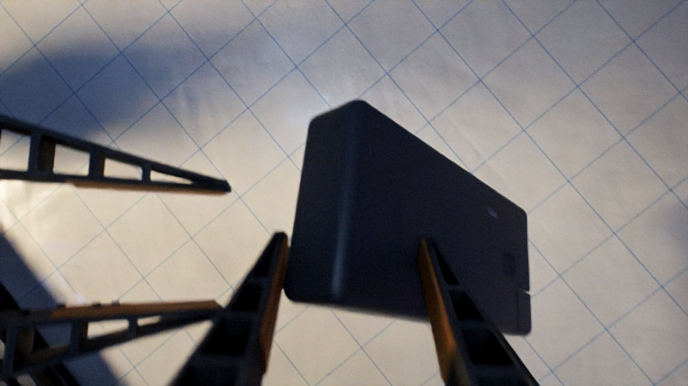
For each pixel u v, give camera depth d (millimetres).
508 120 328
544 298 325
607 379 322
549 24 327
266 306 112
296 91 339
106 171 349
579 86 325
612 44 324
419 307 146
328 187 135
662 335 320
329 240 127
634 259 321
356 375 334
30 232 353
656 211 321
